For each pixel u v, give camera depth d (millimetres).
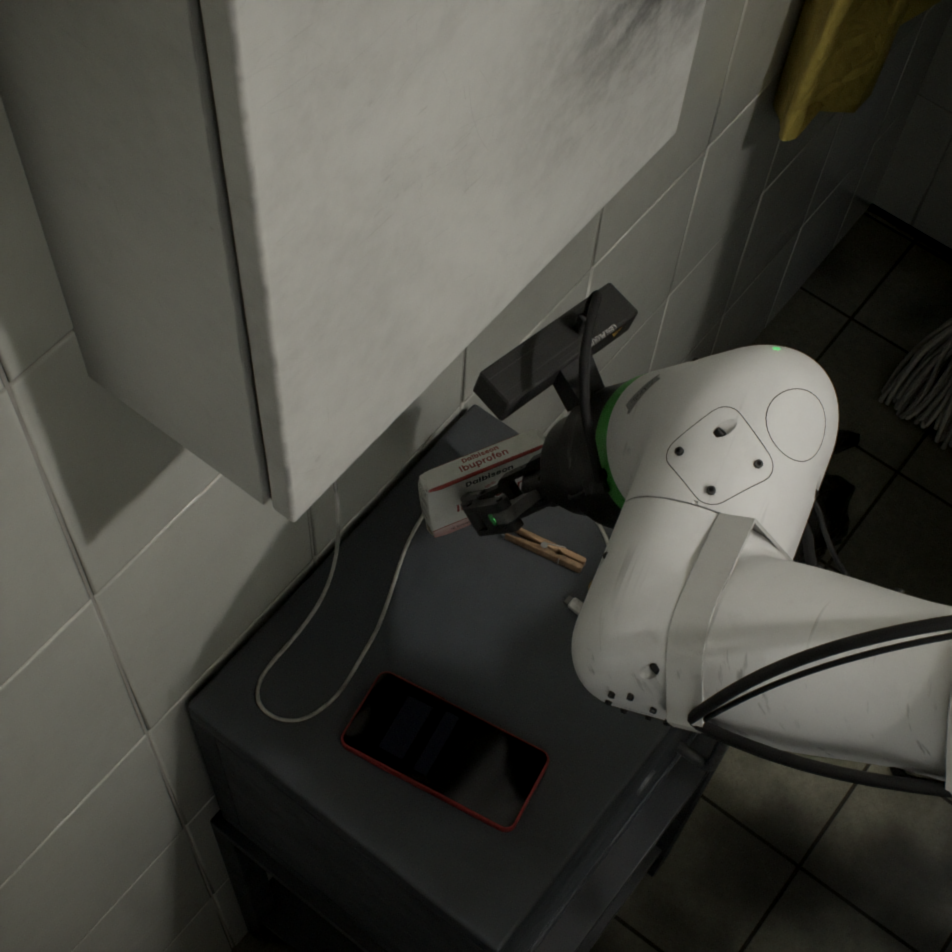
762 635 796
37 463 849
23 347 769
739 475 861
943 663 743
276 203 586
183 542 1065
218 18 498
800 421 878
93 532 946
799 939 1919
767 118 1680
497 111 706
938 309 2422
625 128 863
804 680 780
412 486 1342
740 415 873
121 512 961
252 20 503
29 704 1012
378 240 681
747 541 854
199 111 549
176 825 1414
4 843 1112
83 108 607
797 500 876
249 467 776
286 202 592
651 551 856
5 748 1021
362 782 1207
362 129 609
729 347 2240
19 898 1198
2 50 616
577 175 843
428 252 735
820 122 1893
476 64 659
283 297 637
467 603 1289
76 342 807
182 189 601
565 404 1040
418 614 1282
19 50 607
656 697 845
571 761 1224
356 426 789
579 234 1382
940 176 2388
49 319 774
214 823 1489
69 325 792
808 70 1511
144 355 759
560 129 783
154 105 567
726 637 806
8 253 716
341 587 1290
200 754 1354
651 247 1598
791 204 2027
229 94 528
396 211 679
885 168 2437
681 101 917
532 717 1241
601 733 1237
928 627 687
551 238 868
